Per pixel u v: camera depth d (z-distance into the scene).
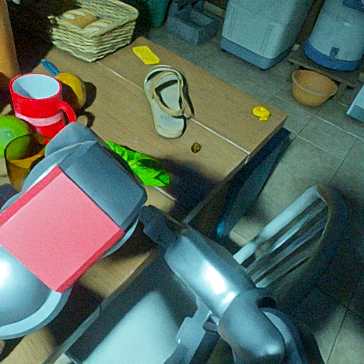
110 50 0.916
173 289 0.896
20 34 0.913
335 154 2.129
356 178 2.009
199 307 0.328
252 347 0.269
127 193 0.180
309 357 0.261
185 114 0.813
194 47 2.746
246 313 0.284
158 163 0.645
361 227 1.757
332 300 1.450
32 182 0.172
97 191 0.170
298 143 2.141
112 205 0.172
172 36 2.803
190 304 0.874
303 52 2.628
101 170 0.175
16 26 0.935
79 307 0.475
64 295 0.179
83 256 0.168
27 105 0.607
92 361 0.749
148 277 0.908
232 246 1.539
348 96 2.643
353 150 2.189
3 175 0.601
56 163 0.173
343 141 2.237
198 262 0.315
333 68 2.452
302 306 1.407
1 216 0.161
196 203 0.634
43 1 0.930
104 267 0.519
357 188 1.952
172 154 0.712
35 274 0.164
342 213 0.533
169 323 0.835
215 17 3.204
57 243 0.164
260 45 2.550
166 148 0.721
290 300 0.436
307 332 0.285
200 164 0.707
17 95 0.600
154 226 0.363
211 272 0.309
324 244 0.483
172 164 0.692
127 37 0.948
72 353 0.755
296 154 2.064
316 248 0.483
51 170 0.164
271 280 0.627
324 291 1.471
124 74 0.879
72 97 0.700
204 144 0.752
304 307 1.405
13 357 0.424
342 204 0.554
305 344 0.268
